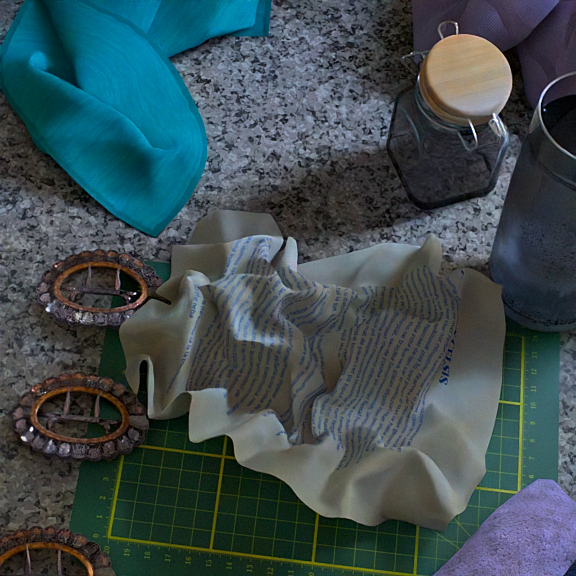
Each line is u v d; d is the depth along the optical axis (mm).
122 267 792
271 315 749
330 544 725
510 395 775
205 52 884
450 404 767
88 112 818
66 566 713
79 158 819
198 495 734
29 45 876
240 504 733
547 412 771
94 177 820
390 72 886
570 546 699
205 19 875
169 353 751
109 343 775
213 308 753
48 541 707
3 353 771
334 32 899
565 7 841
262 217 803
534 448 760
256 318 753
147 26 876
